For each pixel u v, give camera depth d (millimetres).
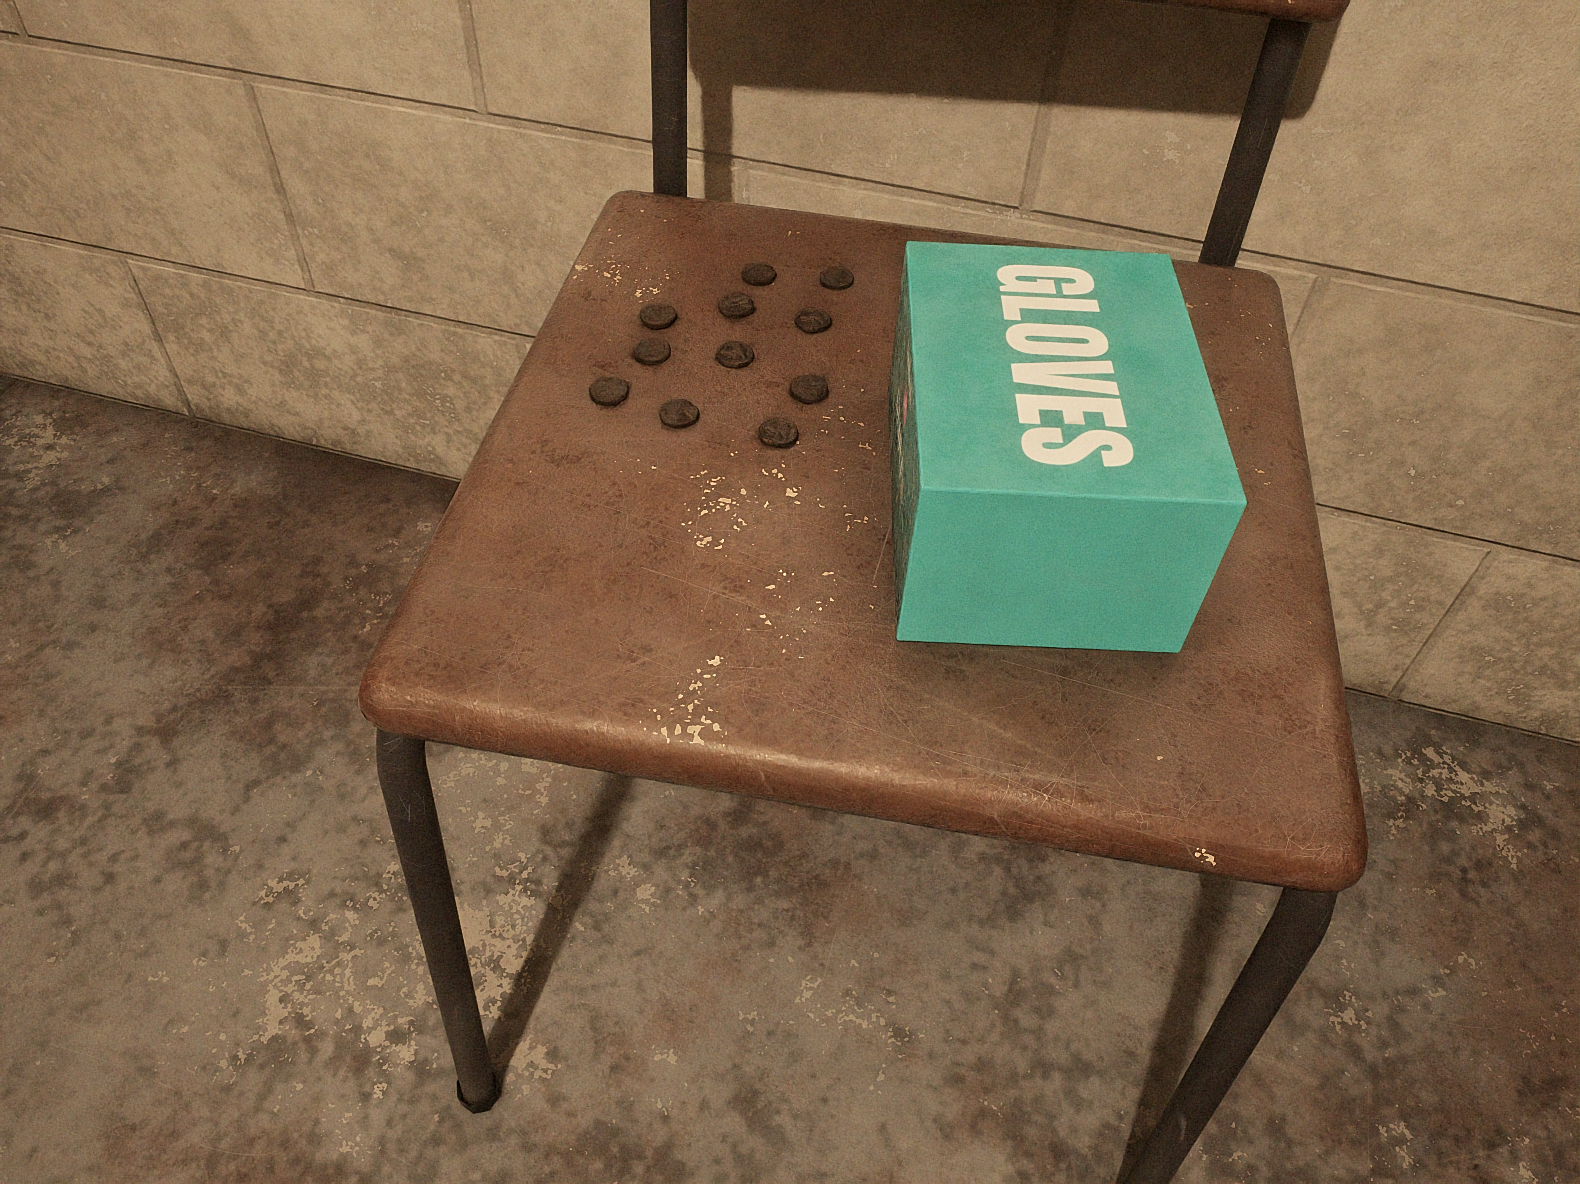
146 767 978
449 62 857
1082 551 456
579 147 880
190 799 960
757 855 944
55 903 897
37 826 939
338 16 855
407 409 1147
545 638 497
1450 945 911
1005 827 461
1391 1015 873
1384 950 907
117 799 957
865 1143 805
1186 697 488
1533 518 880
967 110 776
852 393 606
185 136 976
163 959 872
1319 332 821
